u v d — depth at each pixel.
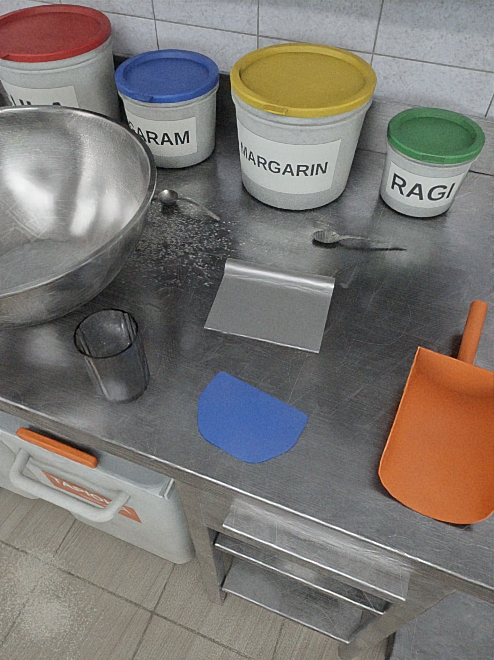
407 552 0.469
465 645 1.095
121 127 0.654
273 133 0.687
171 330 0.638
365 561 0.522
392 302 0.667
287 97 0.679
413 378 0.562
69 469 0.840
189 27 0.889
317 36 0.821
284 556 0.541
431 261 0.717
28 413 0.574
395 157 0.728
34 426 0.994
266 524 0.546
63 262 0.713
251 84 0.703
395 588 0.506
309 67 0.736
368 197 0.811
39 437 0.767
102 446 0.562
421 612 0.650
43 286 0.490
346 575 0.514
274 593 1.076
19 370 0.600
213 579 1.003
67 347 0.622
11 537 1.314
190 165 0.864
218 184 0.835
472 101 0.806
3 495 1.385
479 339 0.583
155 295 0.677
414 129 0.739
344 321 0.647
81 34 0.813
